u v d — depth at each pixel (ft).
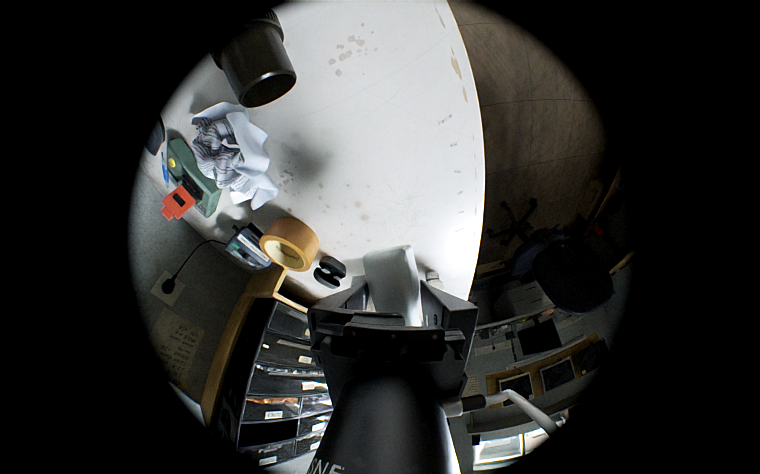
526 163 2.133
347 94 0.308
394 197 0.585
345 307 0.283
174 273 0.559
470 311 0.230
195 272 0.772
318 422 0.747
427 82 0.271
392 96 0.313
